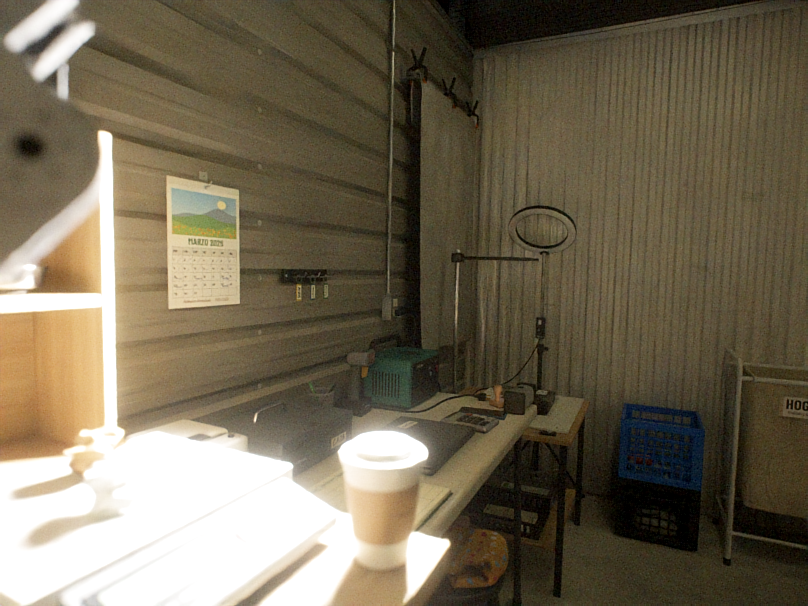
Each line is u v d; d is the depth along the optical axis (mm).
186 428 1039
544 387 2864
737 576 2059
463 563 1243
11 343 819
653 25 2533
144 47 1059
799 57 2308
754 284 2424
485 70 2907
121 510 512
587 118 2693
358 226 1861
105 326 773
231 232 1284
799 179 2323
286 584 497
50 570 410
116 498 498
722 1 2501
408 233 2249
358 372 1626
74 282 793
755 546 2290
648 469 2422
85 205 249
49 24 258
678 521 2243
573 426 2019
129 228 1042
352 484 519
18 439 832
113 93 998
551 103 2776
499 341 2958
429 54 2361
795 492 2058
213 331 1265
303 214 1563
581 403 2340
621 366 2698
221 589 436
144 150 1064
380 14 1929
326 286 1638
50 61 267
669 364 2592
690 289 2531
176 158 1137
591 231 2712
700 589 1969
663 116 2551
